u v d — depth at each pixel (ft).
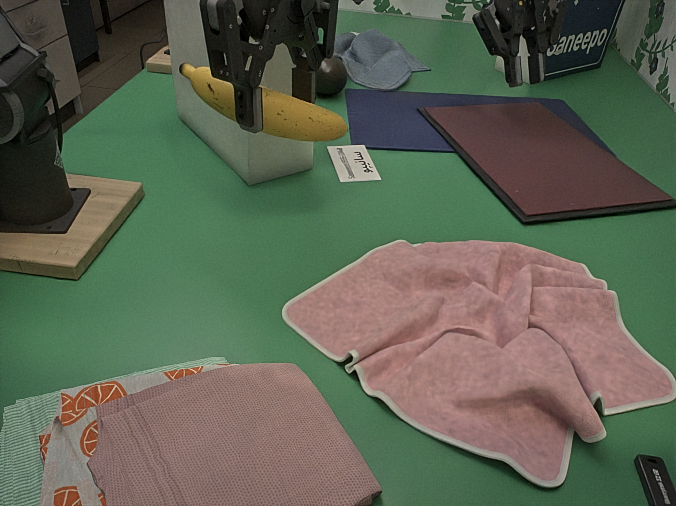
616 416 1.334
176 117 2.533
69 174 1.955
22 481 1.059
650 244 1.949
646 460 1.210
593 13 3.209
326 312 1.546
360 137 2.466
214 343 1.435
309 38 1.458
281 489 1.047
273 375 1.261
